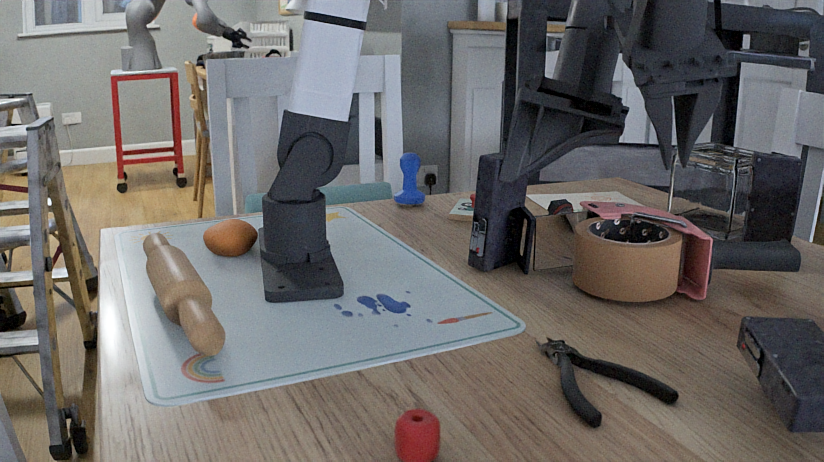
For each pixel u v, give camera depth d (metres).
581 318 0.567
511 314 0.570
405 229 0.809
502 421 0.417
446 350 0.510
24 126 1.653
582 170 1.554
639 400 0.438
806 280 0.650
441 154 2.946
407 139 2.861
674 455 0.377
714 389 0.448
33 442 1.584
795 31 1.260
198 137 3.817
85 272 2.536
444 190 2.999
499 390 0.454
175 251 0.594
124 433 0.392
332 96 0.610
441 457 0.381
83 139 4.948
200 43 5.126
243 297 0.598
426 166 2.921
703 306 0.590
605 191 1.009
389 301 0.593
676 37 0.479
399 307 0.581
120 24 4.986
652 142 3.406
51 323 1.527
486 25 2.617
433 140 2.912
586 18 0.612
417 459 0.368
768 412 0.416
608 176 1.498
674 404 0.432
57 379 1.523
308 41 0.601
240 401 0.435
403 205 0.914
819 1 2.406
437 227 0.818
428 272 0.665
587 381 0.464
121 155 4.038
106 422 0.402
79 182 4.402
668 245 0.577
